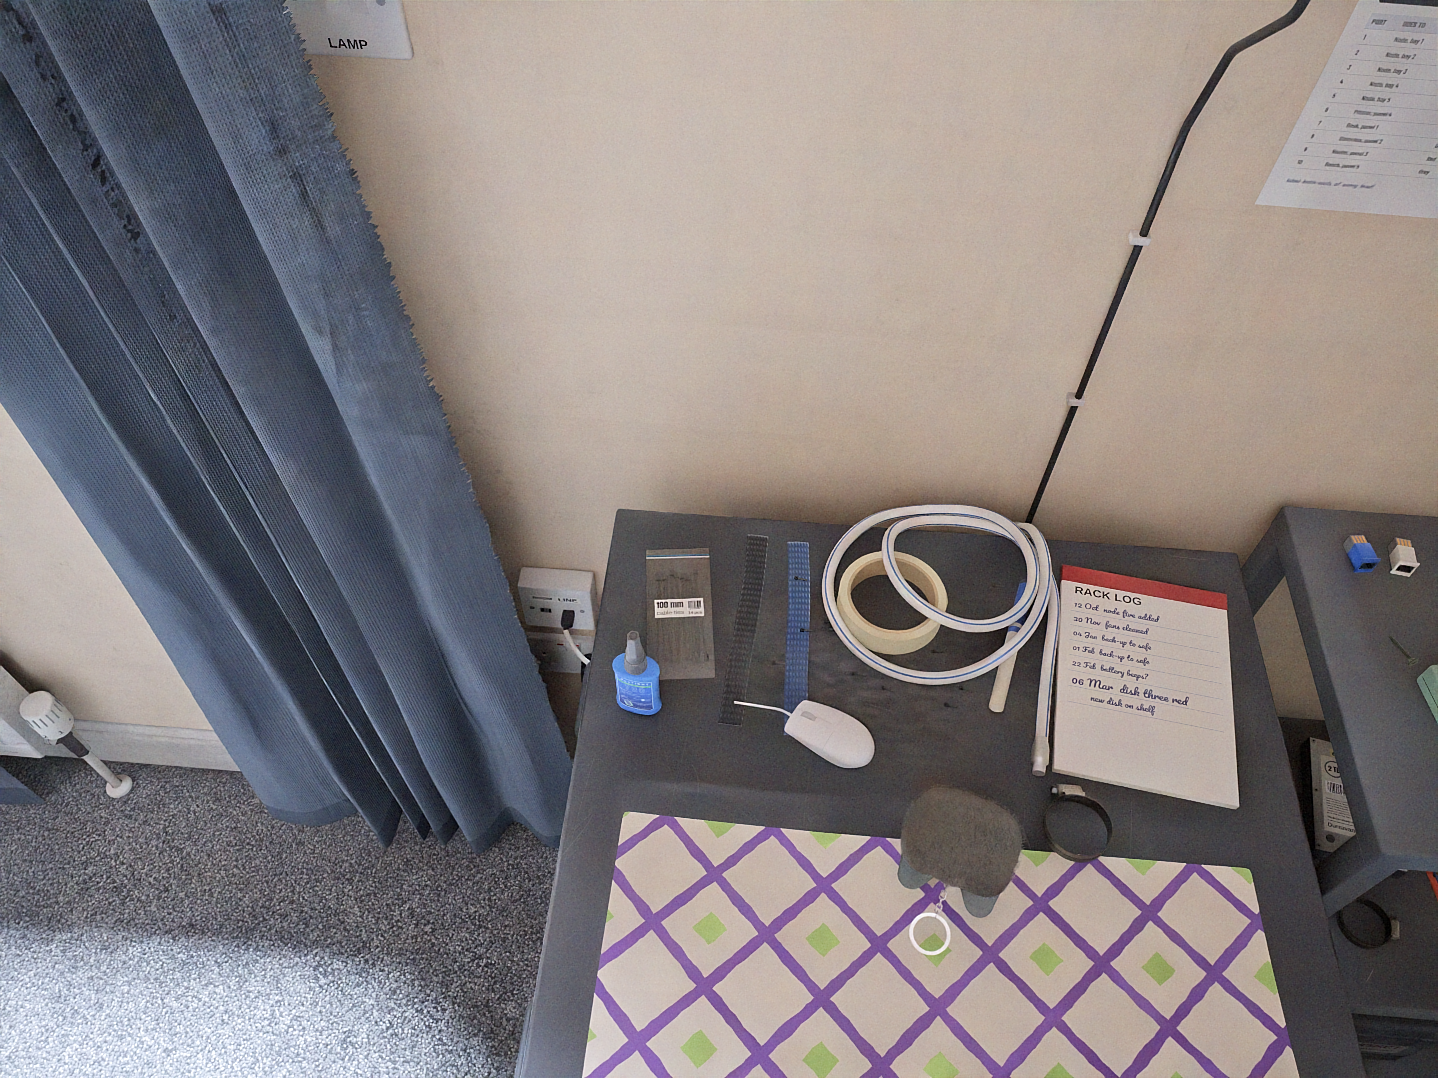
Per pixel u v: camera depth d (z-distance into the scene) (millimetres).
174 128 711
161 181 713
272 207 713
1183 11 717
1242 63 741
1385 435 1011
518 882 1719
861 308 939
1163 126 783
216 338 807
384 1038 1583
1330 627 979
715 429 1077
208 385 884
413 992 1620
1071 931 833
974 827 804
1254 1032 793
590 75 786
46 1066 1555
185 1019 1594
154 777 1814
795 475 1124
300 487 962
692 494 1162
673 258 912
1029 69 757
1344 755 920
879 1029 790
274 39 653
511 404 1072
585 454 1123
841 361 991
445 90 805
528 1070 772
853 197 851
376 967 1641
